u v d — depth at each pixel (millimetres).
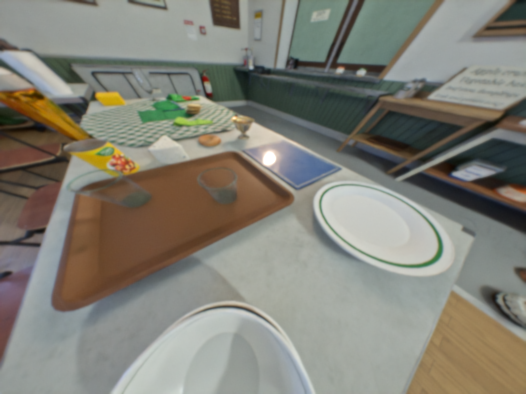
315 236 242
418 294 186
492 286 754
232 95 3101
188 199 286
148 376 105
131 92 2145
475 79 983
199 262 203
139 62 2029
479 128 1124
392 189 1320
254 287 184
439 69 1121
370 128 1670
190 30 2012
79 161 371
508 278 788
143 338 146
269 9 1870
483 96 964
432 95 1126
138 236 224
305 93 2130
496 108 947
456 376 525
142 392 101
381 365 141
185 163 360
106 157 281
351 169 1542
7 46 1314
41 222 502
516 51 874
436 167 1262
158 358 111
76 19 1544
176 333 116
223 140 506
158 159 361
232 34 2267
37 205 555
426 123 1333
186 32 2011
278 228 250
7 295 352
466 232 262
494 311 674
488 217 1117
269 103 2871
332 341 151
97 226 232
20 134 1787
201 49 2237
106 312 160
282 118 2800
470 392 501
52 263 193
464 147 971
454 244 243
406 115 1409
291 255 216
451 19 975
